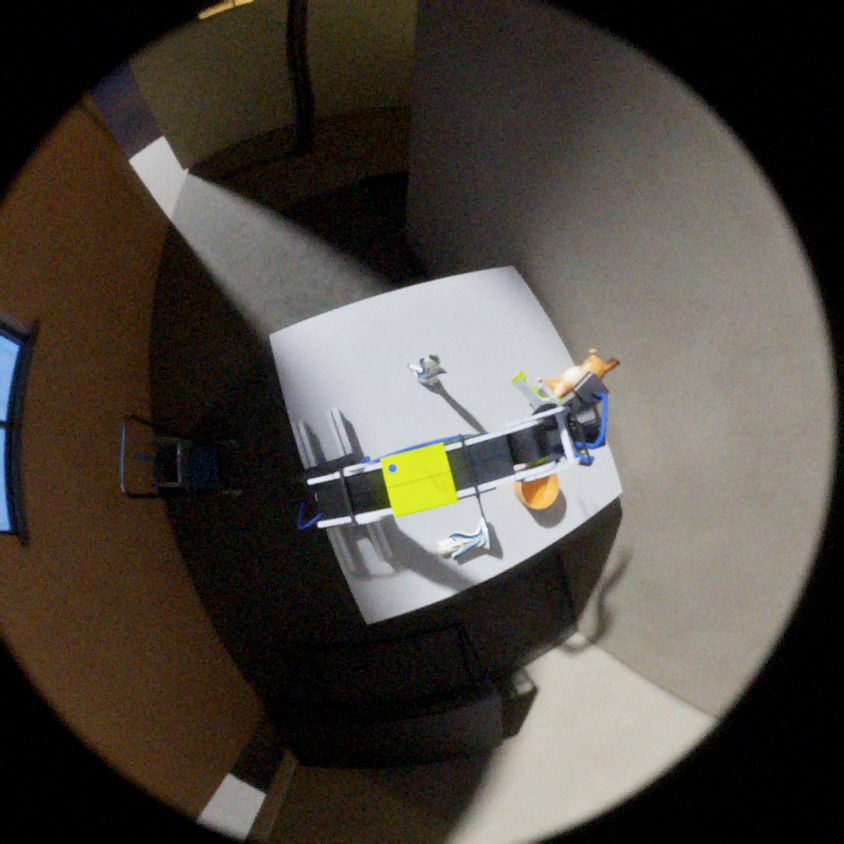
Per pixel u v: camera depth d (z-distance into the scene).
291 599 1.443
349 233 2.068
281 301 1.902
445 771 0.562
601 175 0.394
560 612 1.398
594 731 0.415
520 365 0.880
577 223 0.595
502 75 0.336
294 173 2.388
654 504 0.662
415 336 0.898
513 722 0.806
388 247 2.023
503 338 0.902
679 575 0.505
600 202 0.464
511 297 0.944
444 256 1.577
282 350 0.887
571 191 0.533
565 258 0.733
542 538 0.752
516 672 1.272
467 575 0.732
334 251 2.015
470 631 1.397
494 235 1.031
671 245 0.328
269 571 1.482
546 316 0.929
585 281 0.701
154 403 1.723
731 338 0.257
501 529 0.762
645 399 0.633
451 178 1.045
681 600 0.465
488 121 0.585
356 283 1.932
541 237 0.783
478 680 1.289
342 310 0.921
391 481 0.296
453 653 1.357
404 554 0.748
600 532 1.029
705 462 0.419
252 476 1.617
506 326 0.913
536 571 1.482
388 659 1.351
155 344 1.846
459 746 0.588
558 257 0.761
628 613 0.803
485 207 0.969
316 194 2.239
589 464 0.252
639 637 0.681
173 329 1.874
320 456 0.810
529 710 0.850
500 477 0.281
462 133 0.748
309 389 0.856
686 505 0.504
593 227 0.547
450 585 0.725
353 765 0.545
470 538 0.727
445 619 1.422
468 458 0.287
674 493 0.560
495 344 0.896
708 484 0.408
